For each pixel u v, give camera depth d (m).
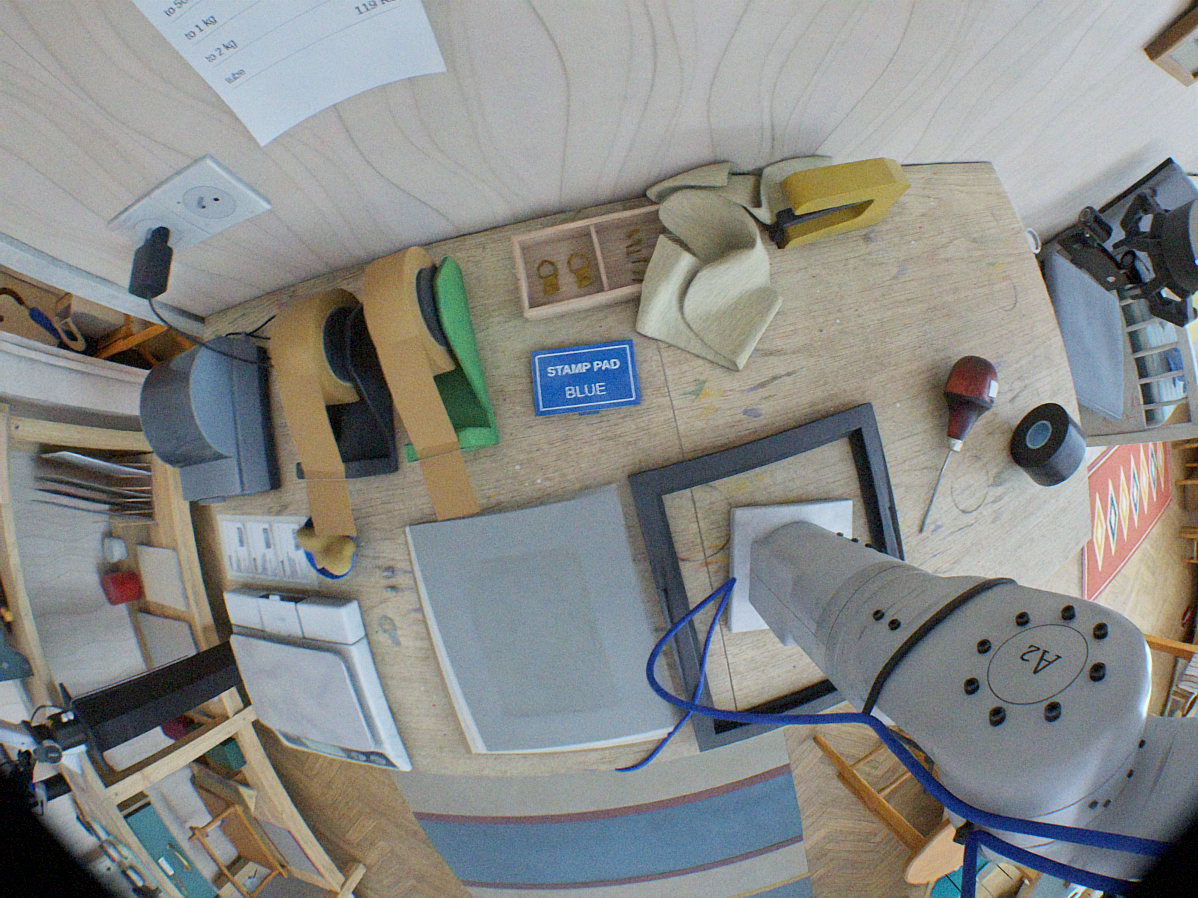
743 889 0.647
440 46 0.212
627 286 0.416
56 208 0.146
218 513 0.355
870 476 0.358
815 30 0.248
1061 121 0.364
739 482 0.375
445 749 0.298
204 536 1.004
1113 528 0.951
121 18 0.085
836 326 0.411
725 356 0.391
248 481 0.316
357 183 0.310
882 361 0.402
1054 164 0.502
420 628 0.337
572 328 0.412
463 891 0.635
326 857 0.535
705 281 0.380
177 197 0.218
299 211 0.315
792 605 0.241
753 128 0.363
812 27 0.245
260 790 0.562
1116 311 0.763
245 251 0.336
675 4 0.219
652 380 0.399
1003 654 0.086
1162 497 0.947
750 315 0.402
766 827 0.758
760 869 0.684
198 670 0.553
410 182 0.332
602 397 0.382
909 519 0.360
